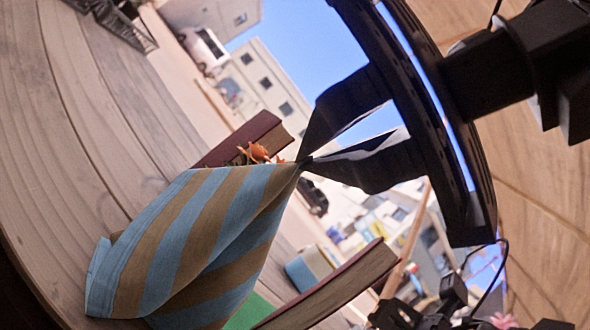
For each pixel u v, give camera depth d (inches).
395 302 8.84
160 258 4.34
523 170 54.79
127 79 16.05
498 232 93.93
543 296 55.60
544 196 47.09
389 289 28.89
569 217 35.65
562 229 39.75
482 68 2.37
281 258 24.39
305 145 5.45
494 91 2.37
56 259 3.36
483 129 70.50
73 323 2.63
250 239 5.59
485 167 3.48
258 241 5.66
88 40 11.18
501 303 120.64
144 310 4.03
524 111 41.90
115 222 6.92
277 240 28.64
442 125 3.93
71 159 6.04
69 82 7.56
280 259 23.80
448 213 3.40
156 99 21.13
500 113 54.15
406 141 3.48
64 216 4.51
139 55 23.41
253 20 635.13
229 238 5.06
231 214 5.09
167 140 17.76
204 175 6.47
